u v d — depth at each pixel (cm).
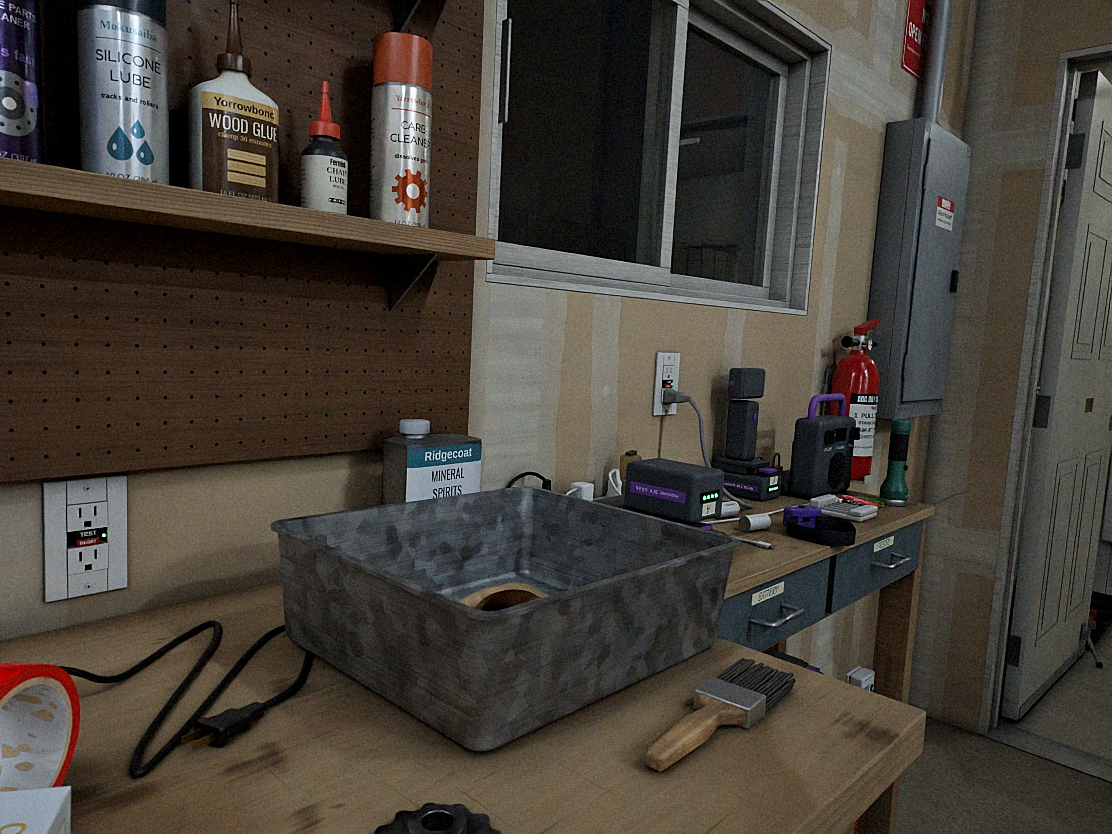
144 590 80.8
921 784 219.3
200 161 71.7
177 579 83.1
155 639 73.6
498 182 115.7
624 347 133.9
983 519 245.6
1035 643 261.7
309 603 69.5
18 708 49.2
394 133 85.0
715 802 52.4
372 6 89.7
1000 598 244.2
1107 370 290.2
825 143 178.8
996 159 238.8
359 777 53.1
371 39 90.0
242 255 82.0
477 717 55.1
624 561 87.1
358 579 63.5
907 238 199.3
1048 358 244.5
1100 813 211.1
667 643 71.1
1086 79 235.0
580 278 129.7
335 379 91.6
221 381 81.9
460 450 95.8
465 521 90.2
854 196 193.1
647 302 137.2
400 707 61.6
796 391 182.7
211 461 82.1
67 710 49.1
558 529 93.9
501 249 117.6
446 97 98.5
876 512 146.1
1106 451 305.7
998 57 237.3
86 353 72.5
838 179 185.7
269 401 85.9
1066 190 239.5
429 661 57.9
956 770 227.7
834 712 66.1
